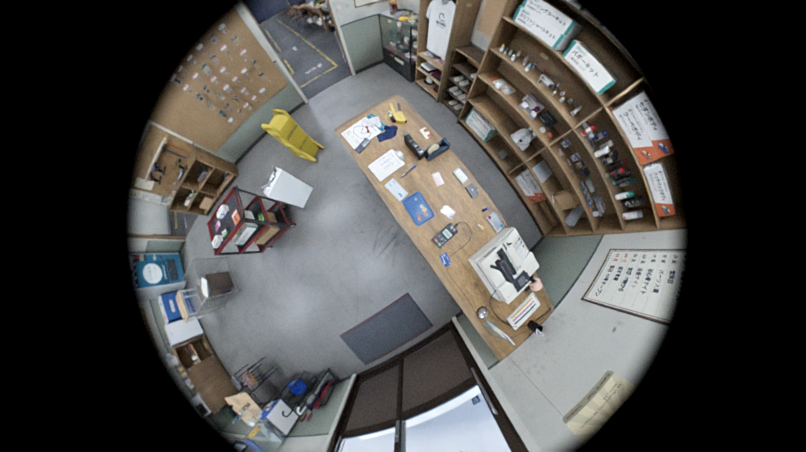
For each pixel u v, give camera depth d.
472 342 1.163
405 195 0.920
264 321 1.677
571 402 0.282
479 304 0.860
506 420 0.422
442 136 1.947
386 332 1.697
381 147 0.951
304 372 1.580
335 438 0.683
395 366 1.521
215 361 1.394
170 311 1.044
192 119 0.796
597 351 0.378
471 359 1.018
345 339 1.679
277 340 1.652
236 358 1.563
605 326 0.436
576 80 0.623
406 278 1.769
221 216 0.999
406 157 0.945
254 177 1.889
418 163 0.941
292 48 2.273
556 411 0.296
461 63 1.349
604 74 0.333
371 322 1.708
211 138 1.211
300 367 1.615
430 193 0.923
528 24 0.469
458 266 0.882
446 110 1.996
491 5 0.602
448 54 1.225
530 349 0.733
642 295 0.323
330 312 1.718
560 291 0.933
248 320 1.666
